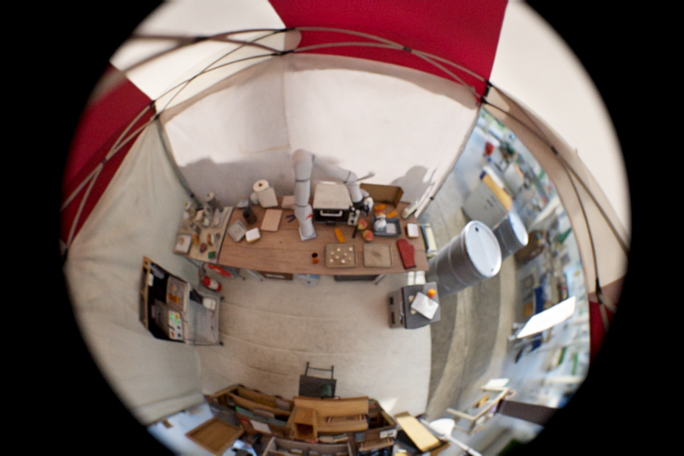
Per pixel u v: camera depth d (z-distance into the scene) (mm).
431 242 1638
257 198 1398
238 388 793
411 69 650
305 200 941
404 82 763
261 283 1720
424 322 1239
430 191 1679
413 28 281
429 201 1787
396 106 924
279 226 1362
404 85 776
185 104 557
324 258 1253
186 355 694
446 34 207
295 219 1414
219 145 1045
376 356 1380
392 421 460
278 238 1303
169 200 1033
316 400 598
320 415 500
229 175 1359
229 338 1251
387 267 1254
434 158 1268
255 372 1076
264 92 769
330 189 1329
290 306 1626
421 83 741
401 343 1465
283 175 1459
